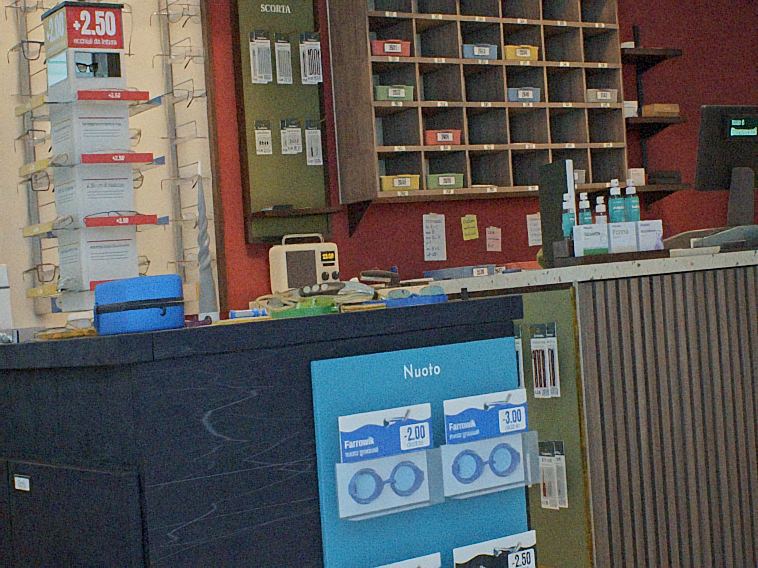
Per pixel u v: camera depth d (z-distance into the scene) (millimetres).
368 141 4835
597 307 3263
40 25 4183
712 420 3480
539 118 5324
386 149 4836
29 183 4205
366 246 5073
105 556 1701
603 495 3248
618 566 3266
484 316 1957
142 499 1647
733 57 6313
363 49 4831
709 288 3494
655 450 3356
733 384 3536
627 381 3310
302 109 4909
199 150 4666
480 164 5309
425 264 5228
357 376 1811
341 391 1795
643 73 5964
